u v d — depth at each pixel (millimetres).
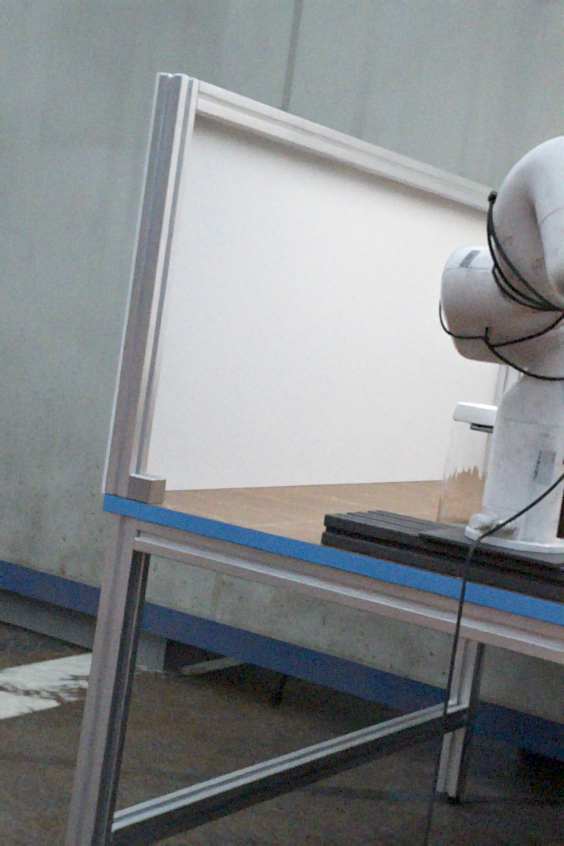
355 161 2352
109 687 2014
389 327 2619
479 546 1686
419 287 2690
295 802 2951
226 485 2263
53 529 3959
